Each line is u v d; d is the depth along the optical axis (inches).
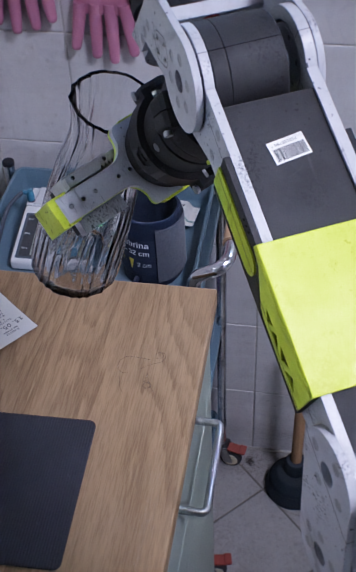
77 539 33.85
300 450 69.38
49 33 51.11
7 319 42.63
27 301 43.56
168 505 34.77
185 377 39.55
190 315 42.37
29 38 51.57
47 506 34.82
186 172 21.75
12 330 42.05
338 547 15.29
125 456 36.56
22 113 55.48
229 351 68.11
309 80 16.97
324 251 15.53
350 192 16.17
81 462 36.28
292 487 71.10
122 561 33.09
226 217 16.86
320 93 16.78
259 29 16.77
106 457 36.56
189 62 16.41
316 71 16.95
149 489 35.35
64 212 21.87
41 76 53.28
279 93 17.08
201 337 41.29
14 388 39.50
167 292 43.60
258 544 69.82
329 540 15.69
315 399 14.77
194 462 43.75
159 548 33.42
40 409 38.56
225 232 46.02
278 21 18.14
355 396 14.79
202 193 55.82
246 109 16.56
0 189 58.91
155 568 32.83
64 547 33.48
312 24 16.99
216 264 44.54
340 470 14.15
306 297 15.18
